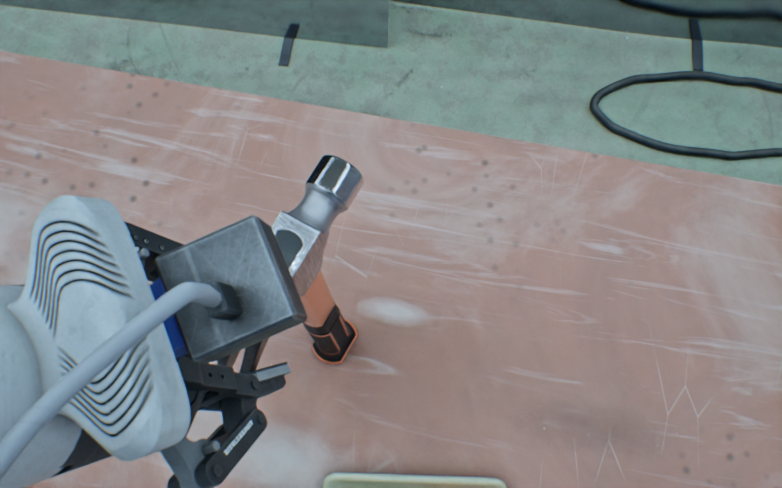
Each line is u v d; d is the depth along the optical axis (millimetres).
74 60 1753
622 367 681
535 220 727
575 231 723
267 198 735
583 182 739
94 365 195
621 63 1745
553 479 650
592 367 681
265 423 358
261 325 244
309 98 1719
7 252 718
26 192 738
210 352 245
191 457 312
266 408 671
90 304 217
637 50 1756
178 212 731
